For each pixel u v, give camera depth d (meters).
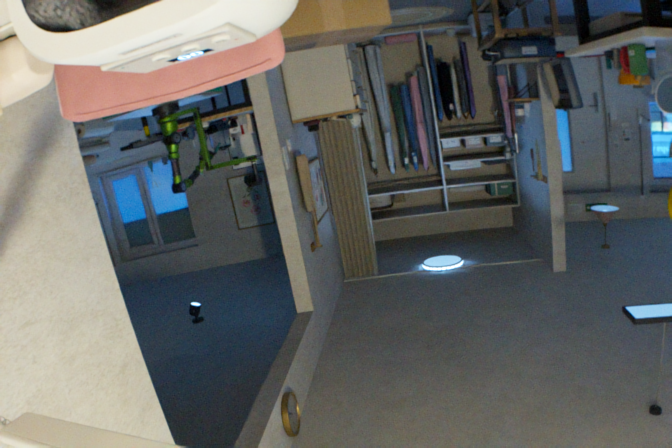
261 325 4.627
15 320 0.959
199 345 4.490
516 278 4.617
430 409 2.974
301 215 3.691
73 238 1.162
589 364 3.093
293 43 2.203
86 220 1.216
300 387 3.224
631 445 2.367
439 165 5.813
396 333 3.965
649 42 1.297
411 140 5.551
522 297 4.198
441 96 5.532
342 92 3.461
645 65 1.382
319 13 1.981
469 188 5.729
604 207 5.010
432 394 3.111
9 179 0.929
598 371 3.004
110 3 0.405
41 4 0.306
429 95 5.379
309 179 3.746
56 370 1.085
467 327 3.851
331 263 4.722
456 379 3.215
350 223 5.010
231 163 2.953
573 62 5.227
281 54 0.881
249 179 3.004
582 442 2.466
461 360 3.418
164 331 5.018
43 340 1.046
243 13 0.326
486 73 5.414
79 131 3.682
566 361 3.174
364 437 2.849
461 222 6.403
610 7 3.939
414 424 2.873
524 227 5.649
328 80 3.422
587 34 1.742
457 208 5.860
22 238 0.980
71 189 1.150
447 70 5.038
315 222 3.879
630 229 5.621
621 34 1.307
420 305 4.388
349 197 4.881
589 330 3.491
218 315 5.109
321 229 4.403
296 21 1.985
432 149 5.704
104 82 0.906
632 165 5.729
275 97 3.214
